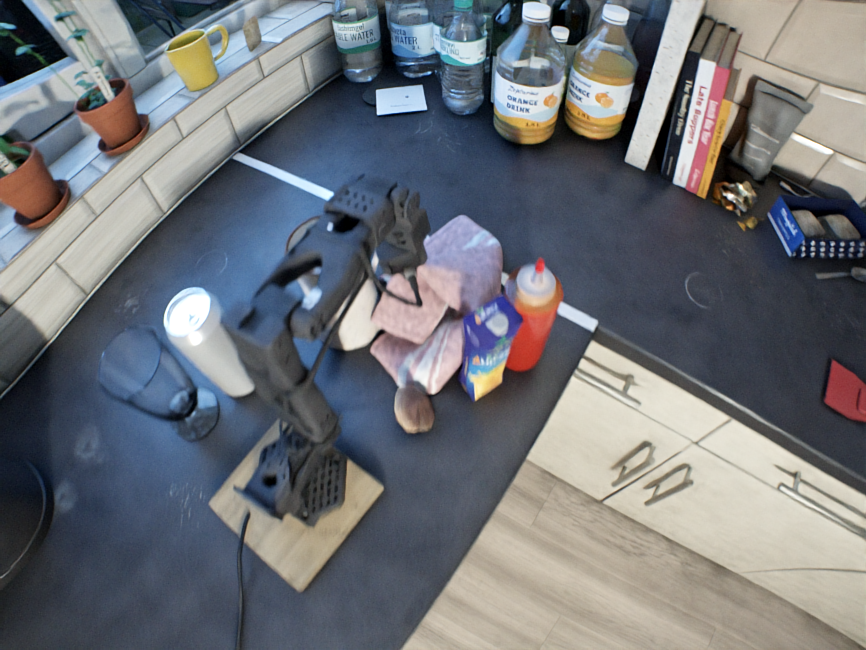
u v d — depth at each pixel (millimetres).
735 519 817
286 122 841
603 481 1071
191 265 670
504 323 411
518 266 647
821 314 596
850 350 562
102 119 527
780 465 593
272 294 327
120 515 481
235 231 700
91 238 608
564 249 660
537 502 1346
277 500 419
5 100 531
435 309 563
